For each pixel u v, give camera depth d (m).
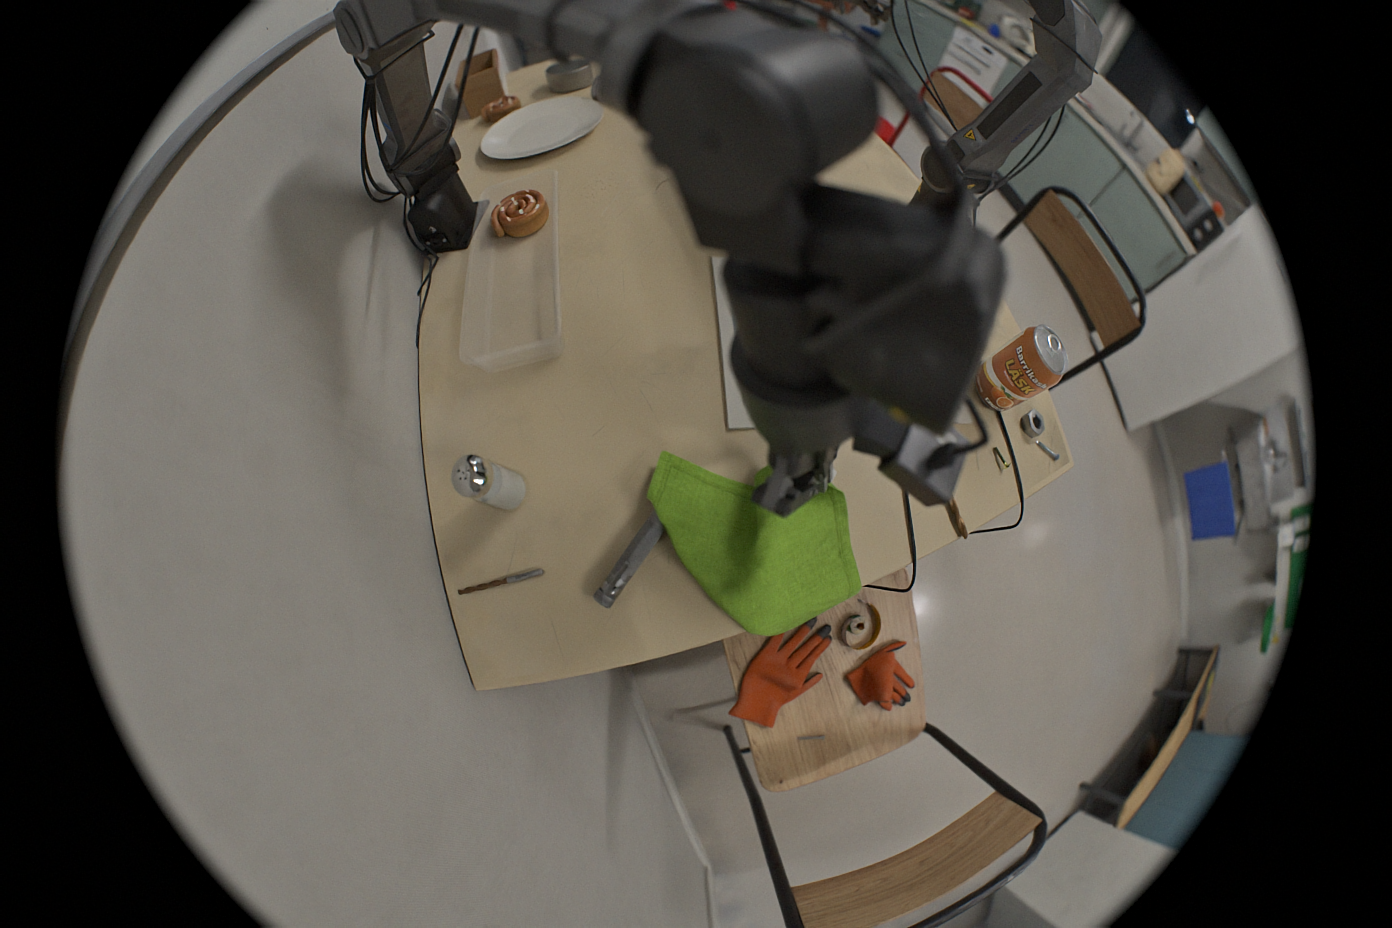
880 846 0.806
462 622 0.319
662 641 0.320
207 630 0.073
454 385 0.372
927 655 0.981
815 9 0.066
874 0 0.249
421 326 0.390
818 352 0.147
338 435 0.233
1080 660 0.930
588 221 0.422
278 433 0.165
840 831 0.838
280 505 0.157
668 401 0.368
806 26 0.069
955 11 0.872
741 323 0.155
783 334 0.144
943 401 0.102
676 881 0.521
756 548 0.317
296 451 0.182
